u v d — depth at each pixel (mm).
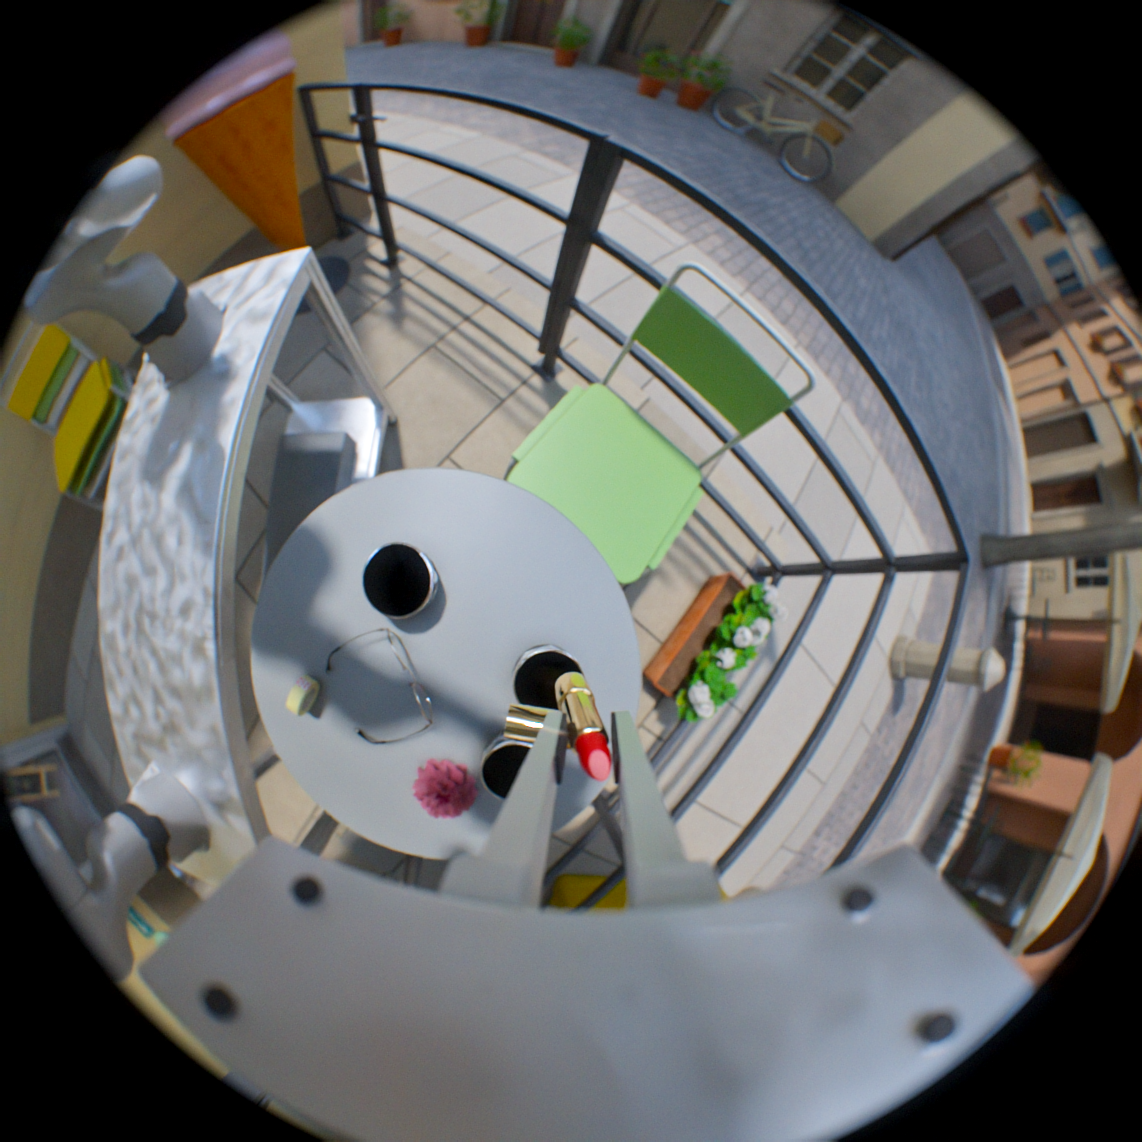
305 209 739
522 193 558
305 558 394
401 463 1113
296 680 382
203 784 287
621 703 487
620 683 488
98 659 635
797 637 970
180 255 388
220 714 313
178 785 263
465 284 1025
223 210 405
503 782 390
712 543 1373
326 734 388
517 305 1224
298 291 377
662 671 1143
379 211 784
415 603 377
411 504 431
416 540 432
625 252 607
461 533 446
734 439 730
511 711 166
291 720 376
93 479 390
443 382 1152
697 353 607
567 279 763
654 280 628
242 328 324
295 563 390
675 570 1330
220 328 306
